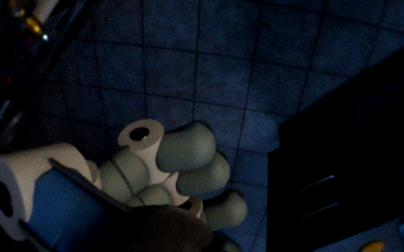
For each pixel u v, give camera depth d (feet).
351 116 4.195
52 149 0.321
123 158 0.452
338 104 5.144
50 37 1.764
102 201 0.271
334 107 5.197
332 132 4.290
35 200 0.262
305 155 4.406
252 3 4.406
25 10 1.494
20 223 0.260
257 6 4.419
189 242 0.212
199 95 5.587
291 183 4.217
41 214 0.258
